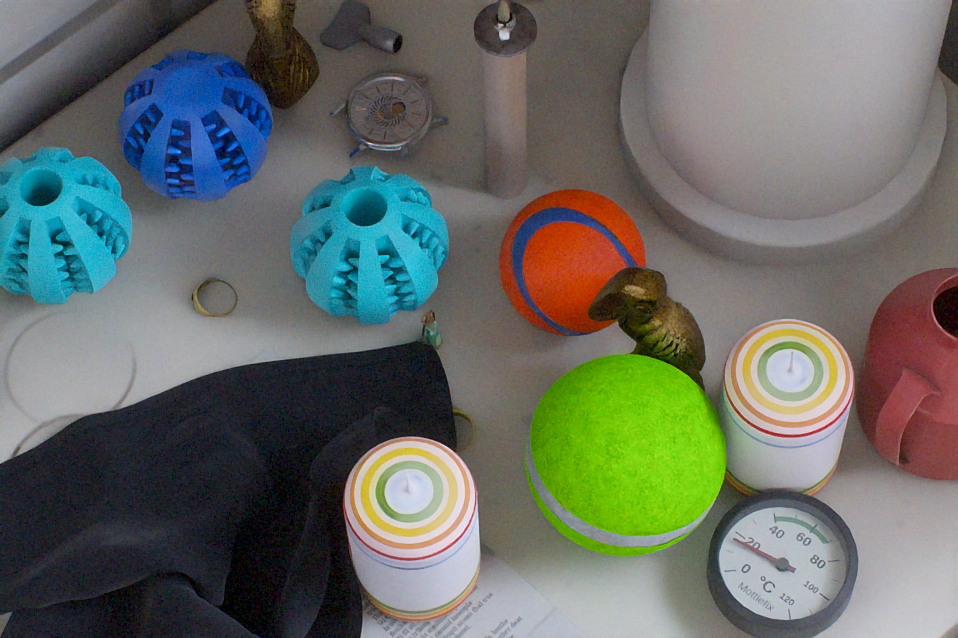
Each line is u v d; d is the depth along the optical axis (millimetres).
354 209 1240
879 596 1214
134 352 1273
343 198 1226
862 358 1264
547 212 1230
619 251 1227
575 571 1222
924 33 1168
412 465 1156
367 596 1207
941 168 1307
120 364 1270
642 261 1241
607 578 1220
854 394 1257
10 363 1272
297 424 1253
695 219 1275
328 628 1207
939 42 1204
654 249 1291
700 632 1208
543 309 1231
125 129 1267
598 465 1159
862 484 1237
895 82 1187
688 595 1216
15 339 1277
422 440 1163
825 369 1173
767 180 1239
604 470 1158
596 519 1168
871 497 1234
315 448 1248
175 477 1235
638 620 1211
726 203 1269
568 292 1223
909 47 1166
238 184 1290
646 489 1159
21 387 1266
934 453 1211
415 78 1327
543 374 1264
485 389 1261
